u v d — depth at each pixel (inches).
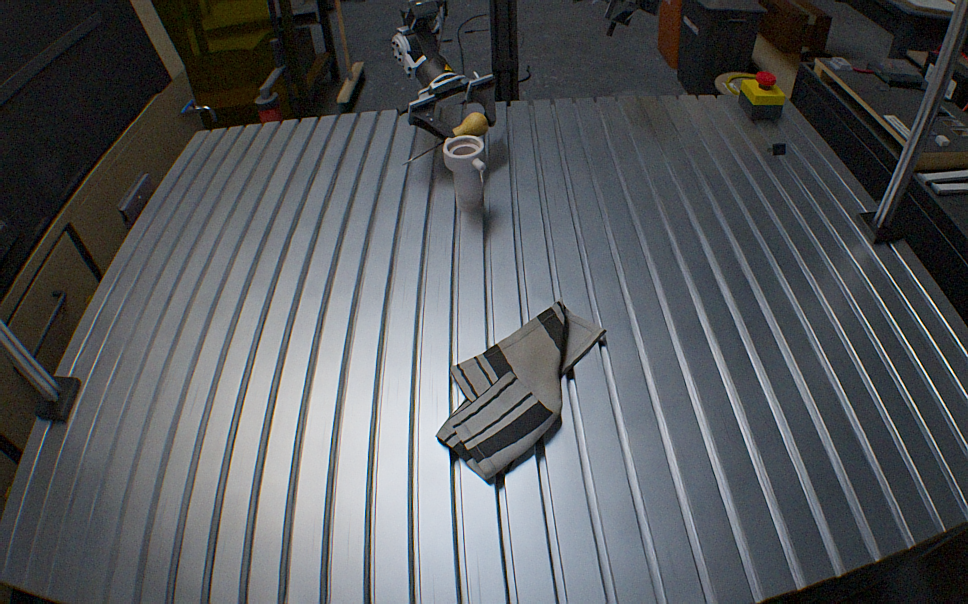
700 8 98.62
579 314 25.18
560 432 20.40
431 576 15.38
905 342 24.75
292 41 84.02
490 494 18.09
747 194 33.25
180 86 46.89
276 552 14.89
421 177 32.47
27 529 11.78
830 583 34.88
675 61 121.41
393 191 31.24
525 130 37.28
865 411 21.57
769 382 22.74
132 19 38.84
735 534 17.80
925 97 25.71
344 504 16.91
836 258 29.22
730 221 31.13
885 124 38.30
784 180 34.74
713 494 18.64
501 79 48.18
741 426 21.51
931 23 64.73
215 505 15.68
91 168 32.71
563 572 16.05
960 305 30.18
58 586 10.71
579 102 40.83
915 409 21.65
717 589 15.75
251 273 25.42
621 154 35.69
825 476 19.20
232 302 23.48
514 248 28.28
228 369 20.51
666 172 34.45
